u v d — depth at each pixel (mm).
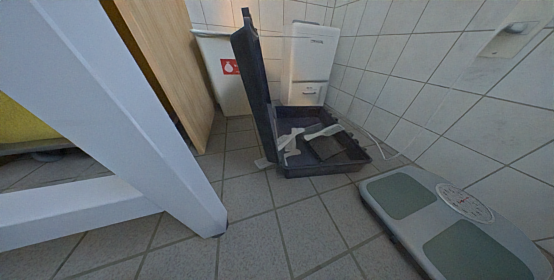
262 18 729
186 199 181
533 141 308
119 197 149
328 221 341
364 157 461
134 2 268
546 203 306
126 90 100
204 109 613
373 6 595
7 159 426
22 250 262
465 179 419
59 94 81
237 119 760
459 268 238
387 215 310
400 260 285
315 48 690
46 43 68
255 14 709
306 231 319
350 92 802
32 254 259
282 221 334
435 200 348
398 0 505
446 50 412
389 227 298
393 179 397
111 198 147
